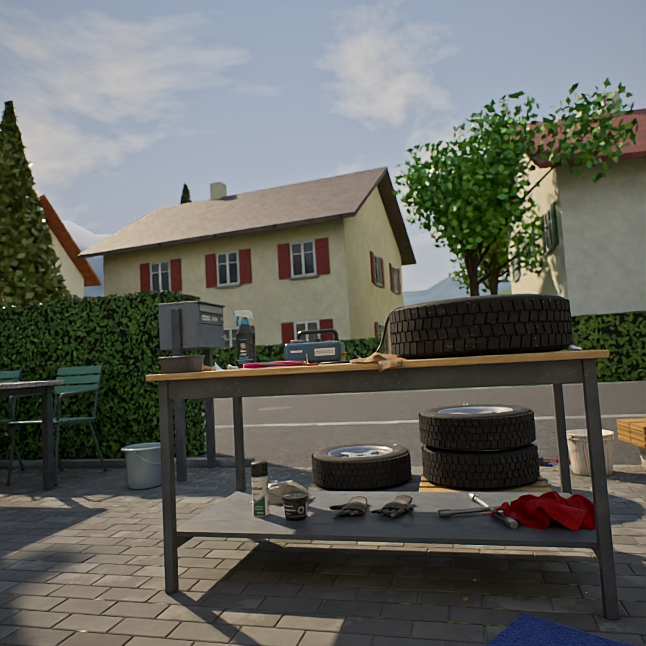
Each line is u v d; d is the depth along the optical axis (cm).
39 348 476.5
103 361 457.5
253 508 202.9
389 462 315.4
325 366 172.6
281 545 227.5
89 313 465.4
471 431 273.1
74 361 466.9
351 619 159.2
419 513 194.4
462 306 166.5
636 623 147.8
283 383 179.9
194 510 292.7
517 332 163.5
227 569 204.7
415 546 217.4
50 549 239.5
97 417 457.8
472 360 161.3
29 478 411.7
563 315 172.5
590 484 299.2
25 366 479.0
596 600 162.4
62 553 233.2
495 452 274.0
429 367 168.1
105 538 251.0
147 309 451.6
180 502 311.0
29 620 170.5
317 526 185.9
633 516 239.6
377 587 180.6
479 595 170.1
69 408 463.7
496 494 214.4
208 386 186.7
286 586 185.4
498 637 143.8
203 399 498.3
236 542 234.8
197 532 187.6
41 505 322.8
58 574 209.0
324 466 321.2
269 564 206.8
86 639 156.2
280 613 165.5
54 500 334.0
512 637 143.4
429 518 187.8
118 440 451.4
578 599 163.7
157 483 356.0
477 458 271.9
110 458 452.3
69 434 462.5
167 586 185.4
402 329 183.1
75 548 239.0
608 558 151.7
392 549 215.4
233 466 411.2
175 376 185.9
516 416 275.3
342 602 170.8
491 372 163.3
